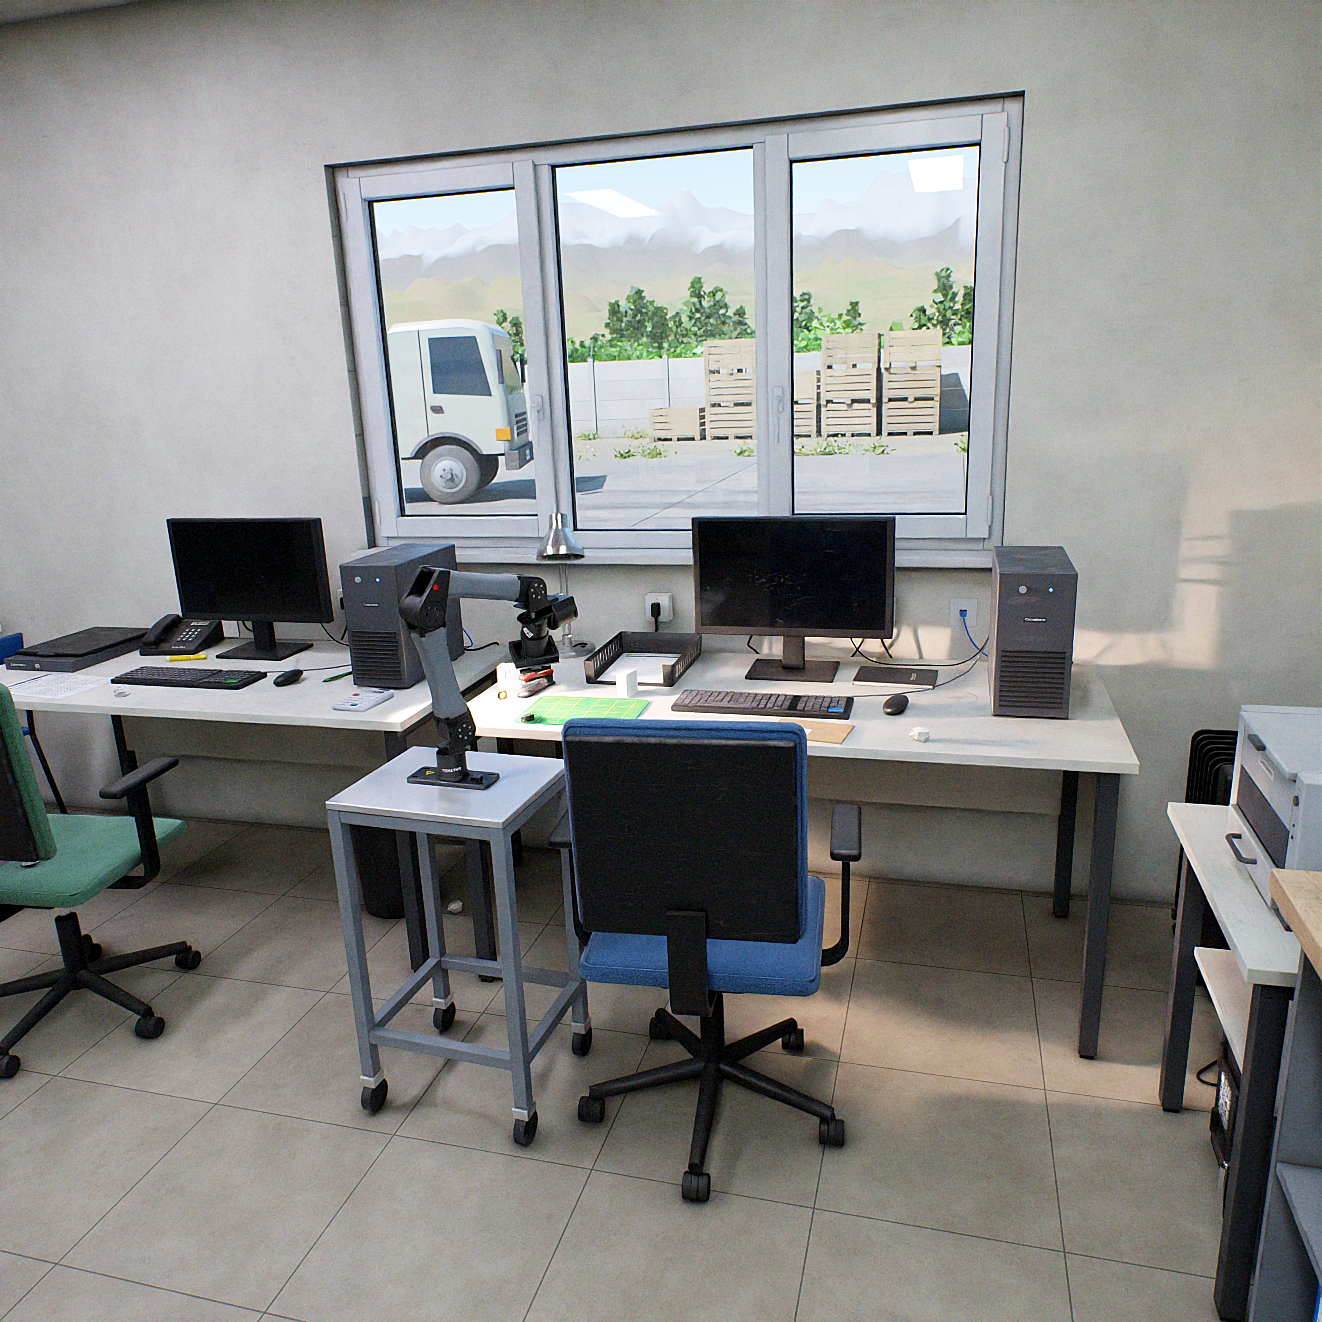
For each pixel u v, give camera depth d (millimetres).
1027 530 2872
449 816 2021
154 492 3606
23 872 2489
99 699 2899
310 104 3092
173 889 3378
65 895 2394
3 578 3887
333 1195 2073
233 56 3115
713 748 1750
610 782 1809
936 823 3169
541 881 3330
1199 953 2067
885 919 3017
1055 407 2770
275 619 3253
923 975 2734
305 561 3167
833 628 2784
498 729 2527
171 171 3268
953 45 2611
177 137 3232
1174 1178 2028
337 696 2835
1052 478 2819
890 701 2503
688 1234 1944
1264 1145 1621
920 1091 2299
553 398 3184
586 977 2016
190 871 3500
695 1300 1805
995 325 2781
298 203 3184
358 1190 2083
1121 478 2774
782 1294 1810
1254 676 2817
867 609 2746
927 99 2658
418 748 2400
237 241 3272
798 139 2788
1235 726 2864
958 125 2679
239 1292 1859
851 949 2869
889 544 2686
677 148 2896
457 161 3069
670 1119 2245
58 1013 2724
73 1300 1857
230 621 3665
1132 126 2556
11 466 3739
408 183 3104
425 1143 2204
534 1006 2669
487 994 2729
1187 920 2082
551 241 3058
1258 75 2461
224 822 3886
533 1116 2196
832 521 2709
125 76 3224
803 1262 1873
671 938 1875
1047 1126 2179
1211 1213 1942
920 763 2974
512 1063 2136
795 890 1820
